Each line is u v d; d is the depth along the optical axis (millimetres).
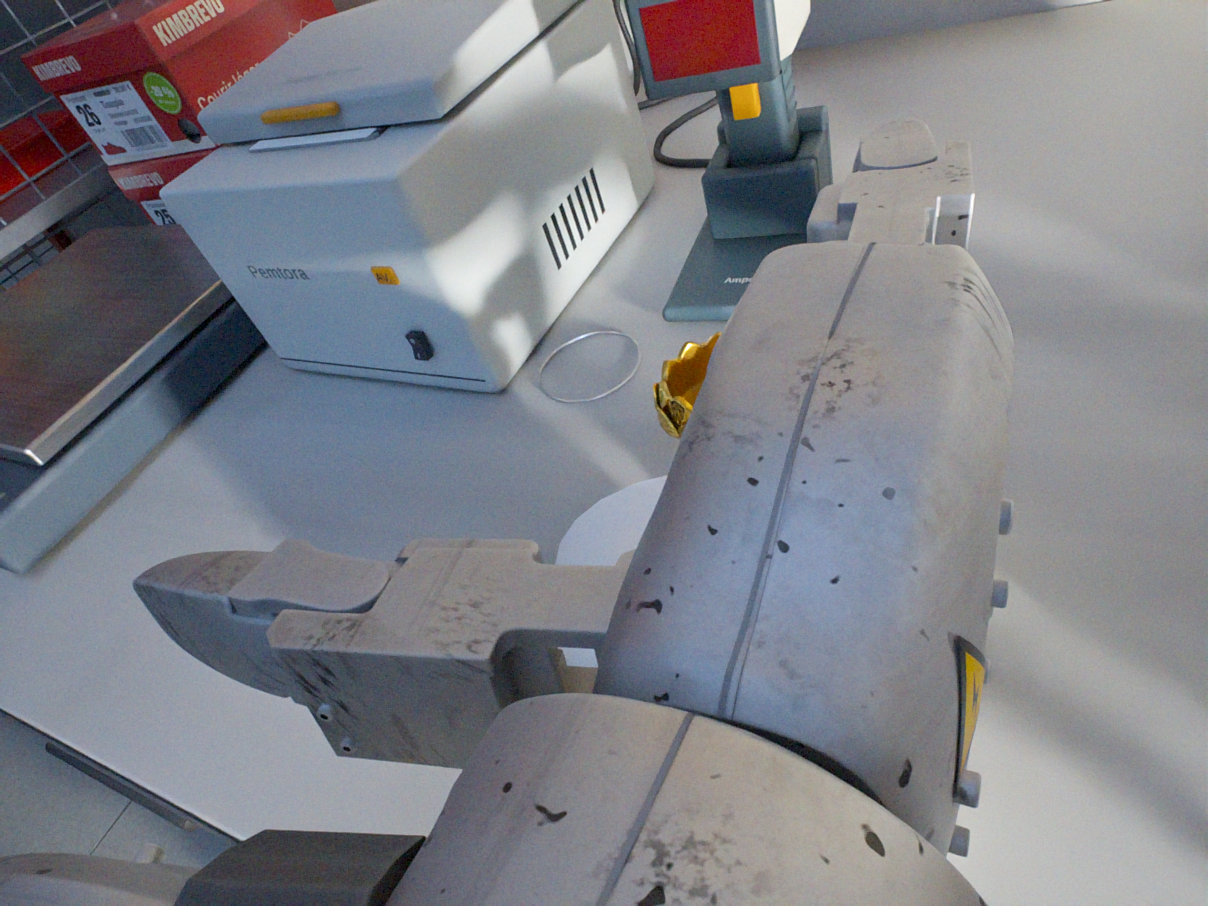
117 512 494
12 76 1197
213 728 347
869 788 67
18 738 1657
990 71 558
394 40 430
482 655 97
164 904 64
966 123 518
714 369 97
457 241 399
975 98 537
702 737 62
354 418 489
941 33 627
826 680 70
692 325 451
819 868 55
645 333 460
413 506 412
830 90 615
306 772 316
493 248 425
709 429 90
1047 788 234
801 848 56
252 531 439
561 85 457
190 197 441
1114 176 431
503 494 398
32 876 65
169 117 644
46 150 869
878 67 618
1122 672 251
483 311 426
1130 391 327
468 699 103
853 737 68
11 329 609
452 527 392
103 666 397
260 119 442
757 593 76
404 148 377
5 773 1597
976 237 430
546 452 411
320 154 411
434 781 296
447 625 103
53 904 63
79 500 483
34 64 648
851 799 59
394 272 407
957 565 76
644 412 410
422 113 385
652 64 362
